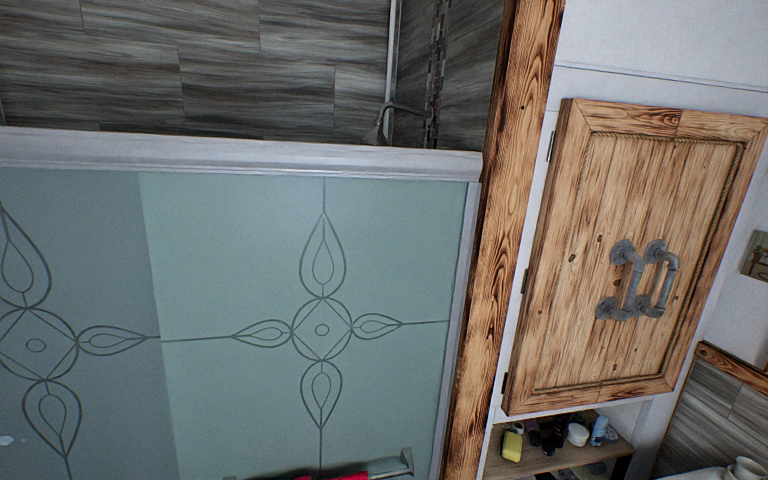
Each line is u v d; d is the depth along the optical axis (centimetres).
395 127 163.8
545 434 145.3
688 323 119.0
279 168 78.6
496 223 92.3
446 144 110.1
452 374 107.1
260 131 155.3
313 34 149.0
